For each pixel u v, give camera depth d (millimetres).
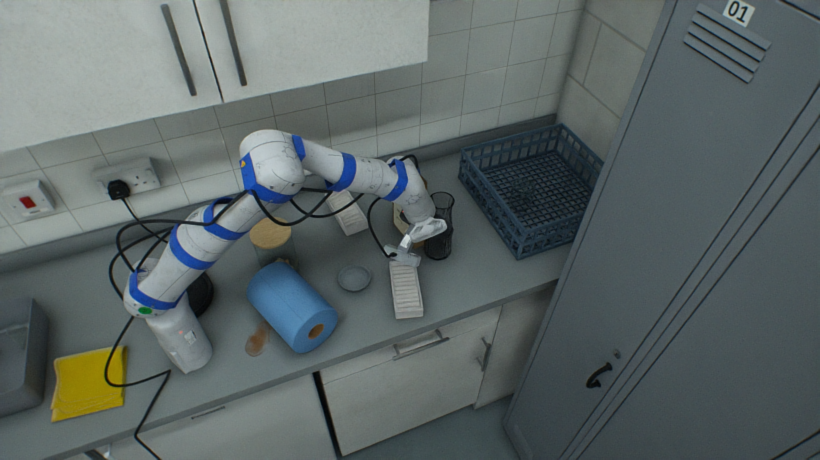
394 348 1380
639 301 1005
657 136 843
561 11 1531
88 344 1244
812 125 605
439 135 1697
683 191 824
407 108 1564
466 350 1600
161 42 873
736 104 692
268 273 1234
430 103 1585
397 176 991
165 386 1174
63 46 816
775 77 630
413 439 1981
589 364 1250
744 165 706
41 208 1280
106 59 856
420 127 1639
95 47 836
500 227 1522
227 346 1248
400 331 1284
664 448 1056
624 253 1009
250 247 1467
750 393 804
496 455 1942
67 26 798
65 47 818
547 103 1791
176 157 1370
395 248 1201
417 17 1033
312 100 1413
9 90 828
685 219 836
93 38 826
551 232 1419
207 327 1284
